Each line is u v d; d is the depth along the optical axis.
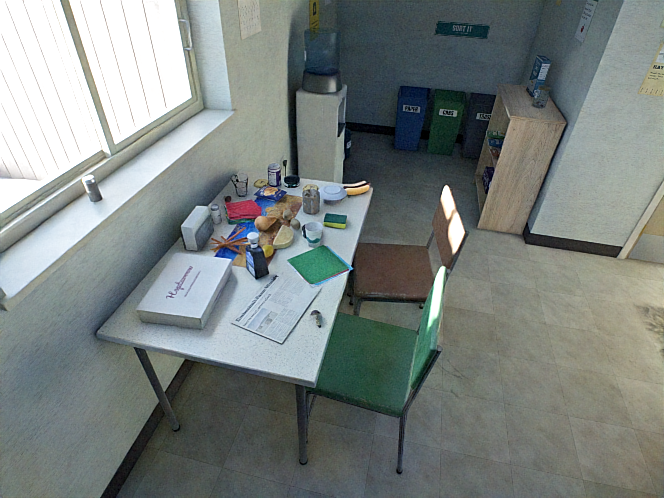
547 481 1.651
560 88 2.730
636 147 2.377
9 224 1.155
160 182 1.546
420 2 3.666
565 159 2.523
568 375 2.066
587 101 2.289
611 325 2.345
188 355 1.237
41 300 1.090
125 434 1.578
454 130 3.950
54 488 1.238
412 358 1.559
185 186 1.728
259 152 2.505
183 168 1.689
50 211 1.254
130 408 1.586
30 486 1.142
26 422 1.098
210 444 1.747
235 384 1.987
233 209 1.847
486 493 1.612
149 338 1.277
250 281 1.498
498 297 2.513
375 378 1.481
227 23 1.841
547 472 1.680
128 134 1.579
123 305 1.387
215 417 1.847
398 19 3.794
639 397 1.968
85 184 1.287
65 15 1.194
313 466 1.686
